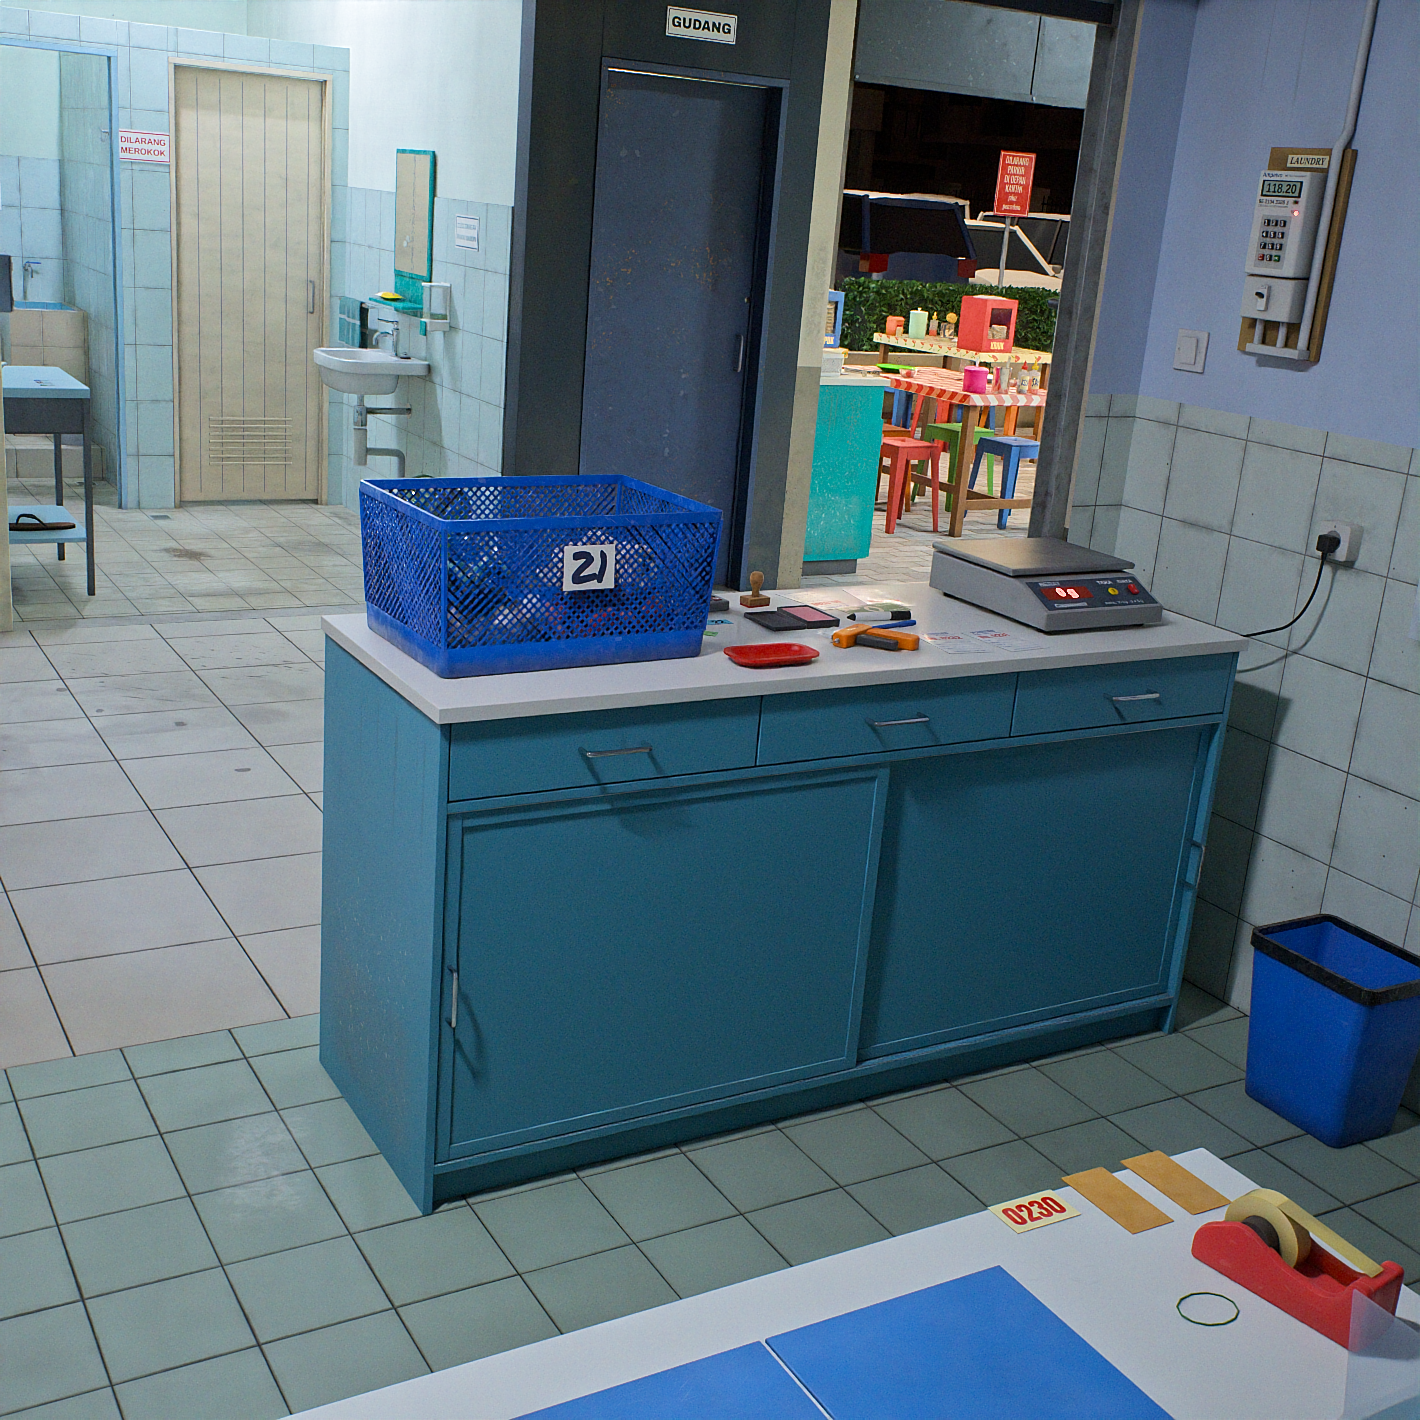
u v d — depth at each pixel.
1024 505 8.947
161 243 7.530
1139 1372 1.251
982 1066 3.326
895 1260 1.359
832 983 3.033
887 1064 3.150
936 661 2.939
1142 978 3.485
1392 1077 3.147
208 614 6.146
